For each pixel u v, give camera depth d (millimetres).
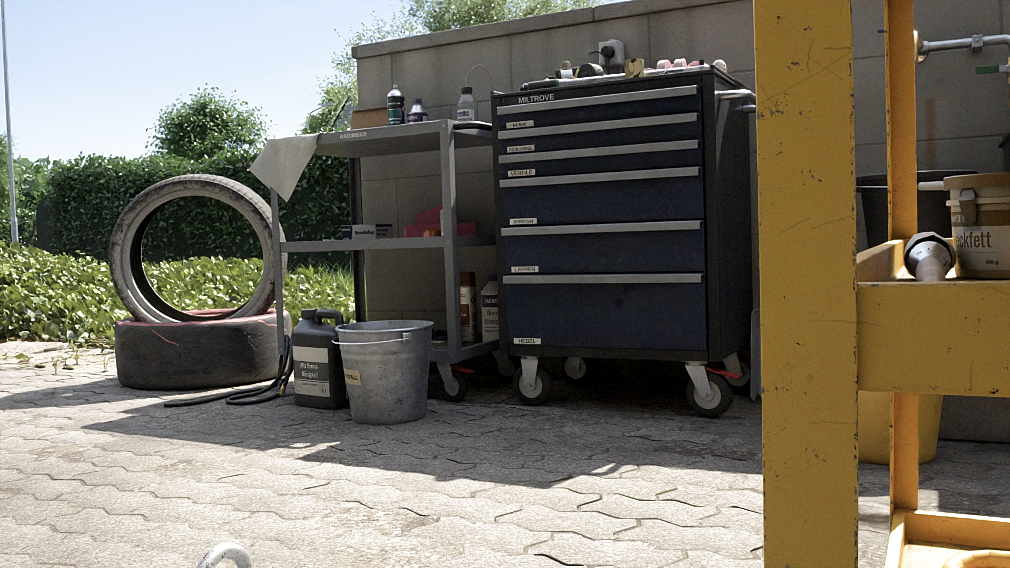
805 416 275
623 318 2301
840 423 270
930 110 2375
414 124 2566
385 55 3202
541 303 2410
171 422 2435
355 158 3229
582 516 1506
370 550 1377
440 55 3092
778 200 275
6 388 3127
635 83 2258
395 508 1590
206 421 2434
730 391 2226
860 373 270
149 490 1753
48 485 1811
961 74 2333
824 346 271
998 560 859
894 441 996
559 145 2354
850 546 271
